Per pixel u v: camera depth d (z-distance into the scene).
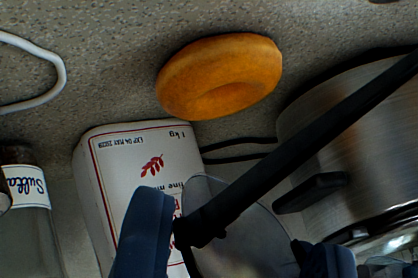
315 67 0.571
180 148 0.574
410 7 0.498
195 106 0.486
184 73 0.444
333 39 0.521
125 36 0.412
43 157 0.573
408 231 0.558
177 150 0.572
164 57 0.462
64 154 0.584
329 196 0.579
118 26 0.396
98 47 0.414
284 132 0.617
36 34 0.371
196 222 0.156
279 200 0.588
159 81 0.462
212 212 0.154
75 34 0.388
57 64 0.406
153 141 0.563
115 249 0.533
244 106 0.514
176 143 0.573
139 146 0.555
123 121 0.556
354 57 0.573
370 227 0.558
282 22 0.464
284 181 0.830
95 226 0.556
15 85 0.424
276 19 0.456
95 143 0.538
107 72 0.455
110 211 0.532
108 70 0.452
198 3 0.401
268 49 0.458
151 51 0.446
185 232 0.158
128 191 0.541
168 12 0.400
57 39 0.386
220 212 0.152
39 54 0.385
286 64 0.545
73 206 0.656
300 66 0.558
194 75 0.443
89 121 0.530
